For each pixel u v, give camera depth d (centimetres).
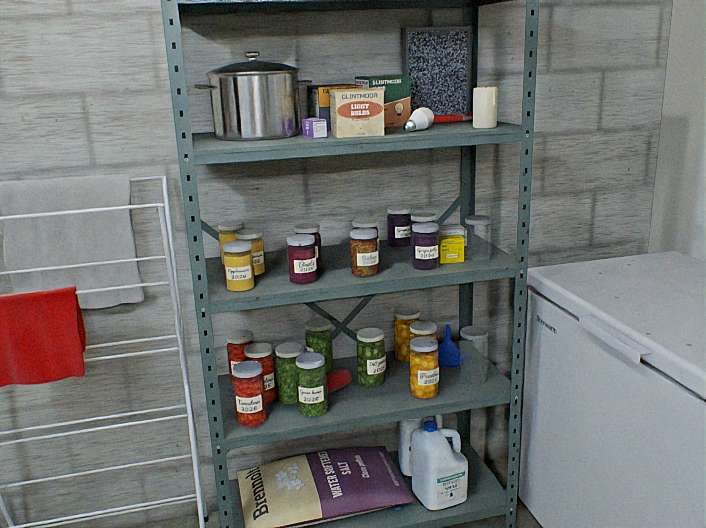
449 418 246.9
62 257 189.0
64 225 186.3
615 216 239.5
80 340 168.2
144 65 187.3
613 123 228.6
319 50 197.8
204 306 169.7
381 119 172.0
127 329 207.7
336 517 204.7
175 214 201.2
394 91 189.1
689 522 145.5
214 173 200.6
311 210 211.2
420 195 218.8
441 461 205.5
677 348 147.9
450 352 219.4
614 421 168.9
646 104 229.6
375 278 182.3
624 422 164.8
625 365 161.9
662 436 151.3
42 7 177.2
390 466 223.3
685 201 225.4
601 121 227.3
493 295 236.4
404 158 213.9
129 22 183.3
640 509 162.2
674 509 149.9
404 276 183.0
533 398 210.3
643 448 158.5
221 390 208.7
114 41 183.7
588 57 219.4
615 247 243.2
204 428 223.7
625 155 233.3
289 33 194.4
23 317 161.2
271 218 208.8
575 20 214.7
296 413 193.8
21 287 189.1
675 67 223.1
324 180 209.5
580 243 239.1
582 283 190.1
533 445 213.8
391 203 217.2
